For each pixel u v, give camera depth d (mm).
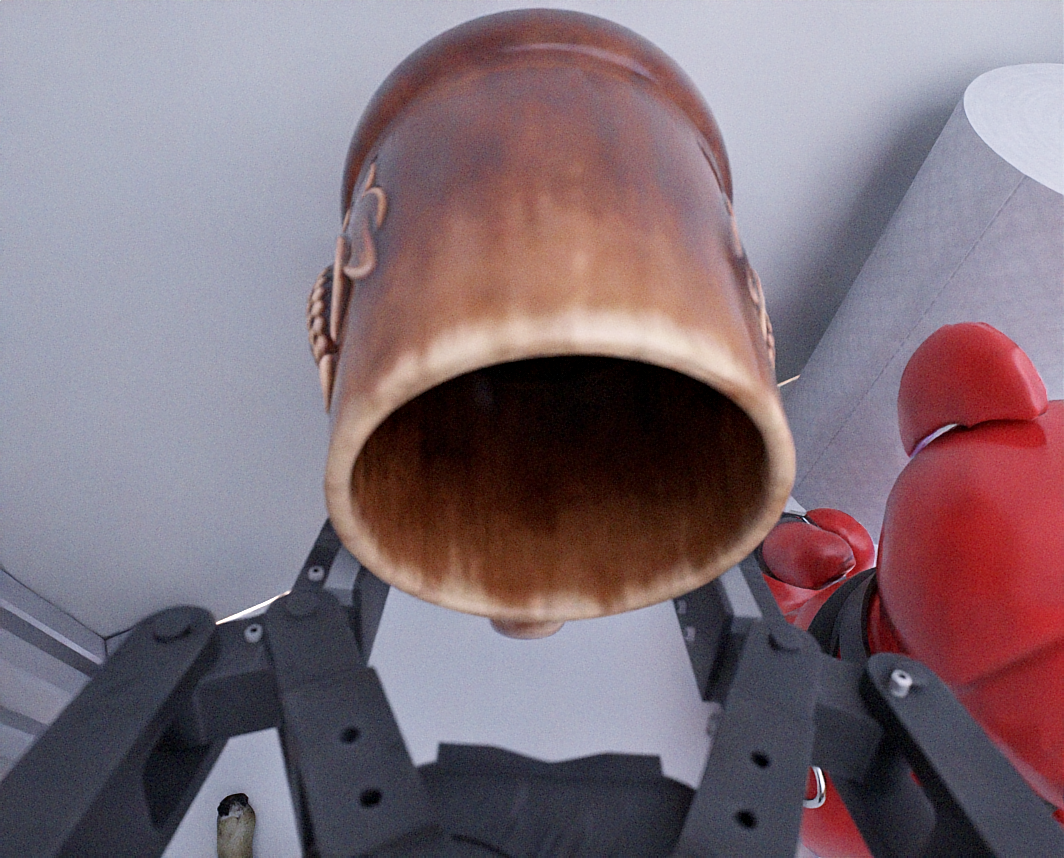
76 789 77
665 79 139
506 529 149
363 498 118
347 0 160
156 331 202
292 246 203
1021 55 310
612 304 86
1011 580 142
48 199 161
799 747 85
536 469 166
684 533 134
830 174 309
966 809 85
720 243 112
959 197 258
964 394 170
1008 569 143
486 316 85
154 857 91
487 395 185
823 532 263
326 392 117
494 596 134
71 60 143
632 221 99
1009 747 148
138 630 100
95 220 170
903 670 104
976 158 248
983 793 87
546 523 152
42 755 80
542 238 94
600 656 348
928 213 275
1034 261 242
